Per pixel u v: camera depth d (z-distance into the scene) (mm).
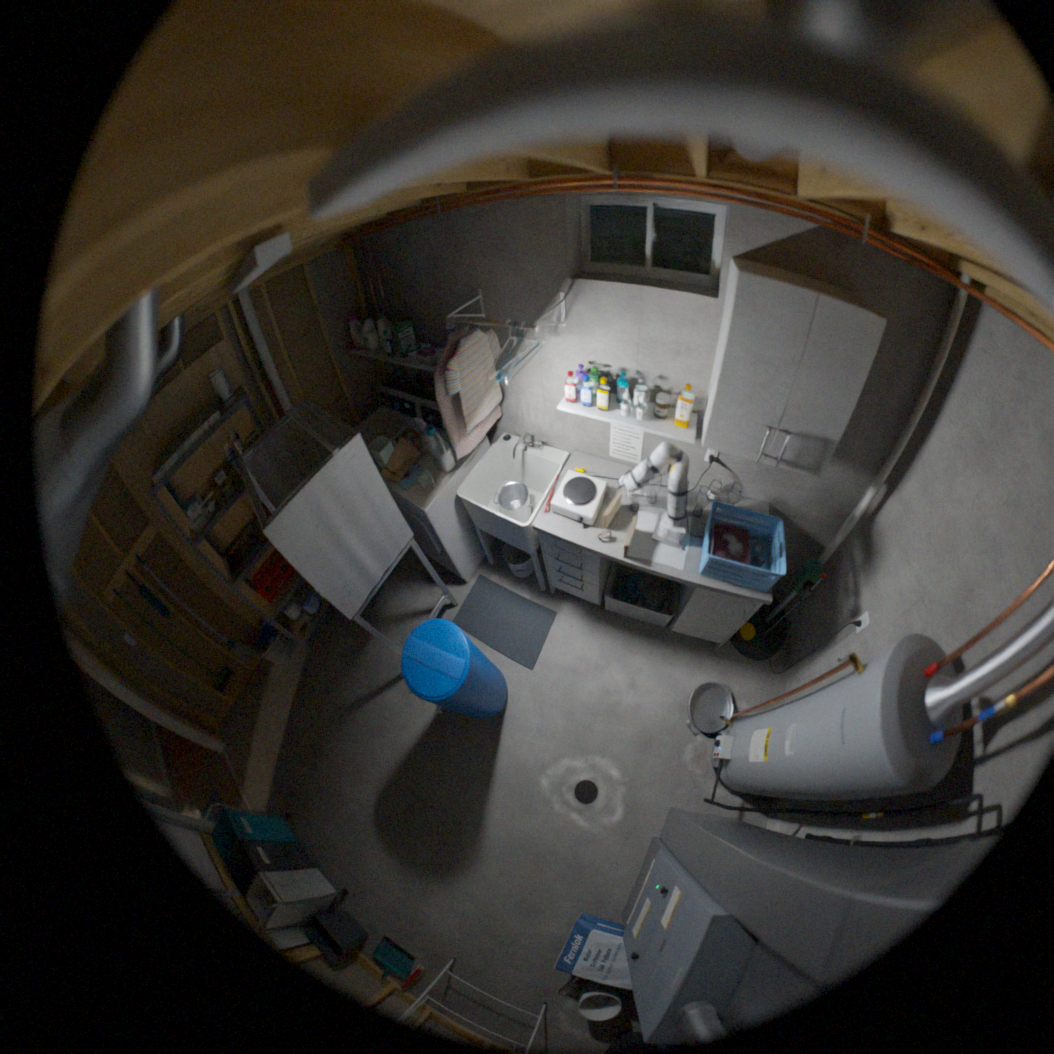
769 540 1393
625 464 1937
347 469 1081
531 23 308
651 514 1636
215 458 1068
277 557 1448
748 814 855
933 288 650
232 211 239
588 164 841
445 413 1538
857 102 72
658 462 1284
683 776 1146
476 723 1424
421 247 1670
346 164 224
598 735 1403
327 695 1300
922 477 795
